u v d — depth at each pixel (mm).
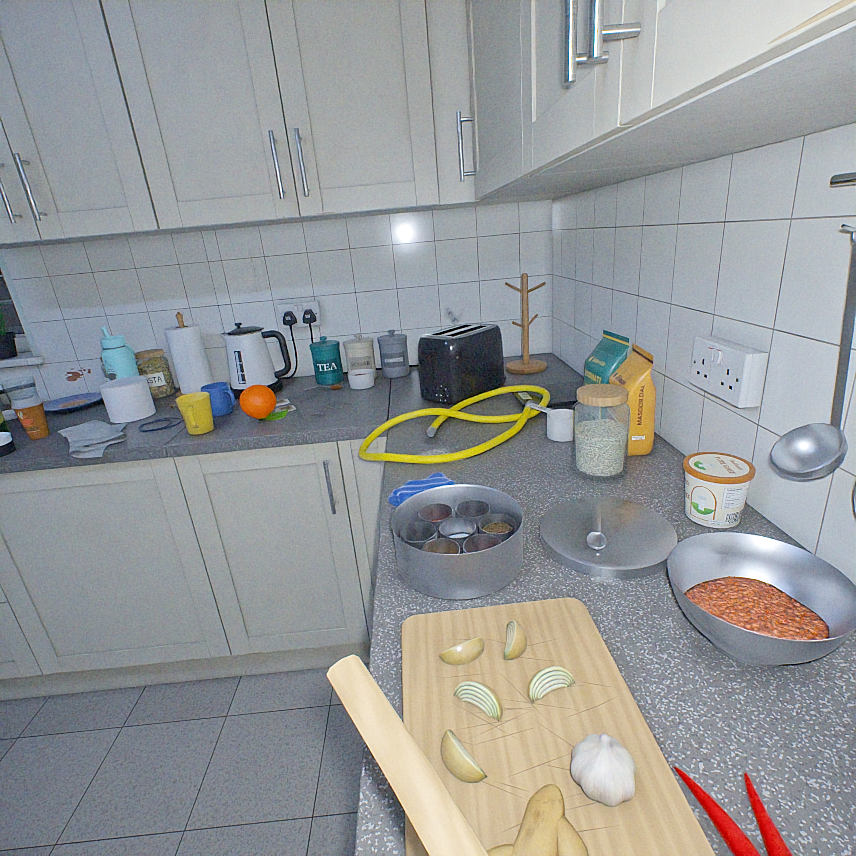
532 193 1322
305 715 1573
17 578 1489
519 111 827
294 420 1434
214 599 1550
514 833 394
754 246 756
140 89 1302
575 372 1645
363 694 337
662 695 516
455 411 1297
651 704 507
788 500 736
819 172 627
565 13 465
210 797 1361
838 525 650
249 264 1761
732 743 463
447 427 1279
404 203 1428
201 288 1781
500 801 417
